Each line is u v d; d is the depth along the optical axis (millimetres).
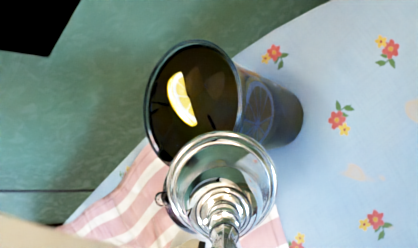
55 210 999
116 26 510
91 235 588
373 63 298
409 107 274
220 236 107
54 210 996
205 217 136
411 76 273
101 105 664
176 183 173
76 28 477
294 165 350
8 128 588
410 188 269
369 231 291
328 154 326
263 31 682
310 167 338
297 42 353
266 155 174
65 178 852
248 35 673
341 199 314
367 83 302
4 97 518
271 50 374
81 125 690
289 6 643
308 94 343
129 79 635
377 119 295
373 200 292
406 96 276
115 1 468
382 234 282
